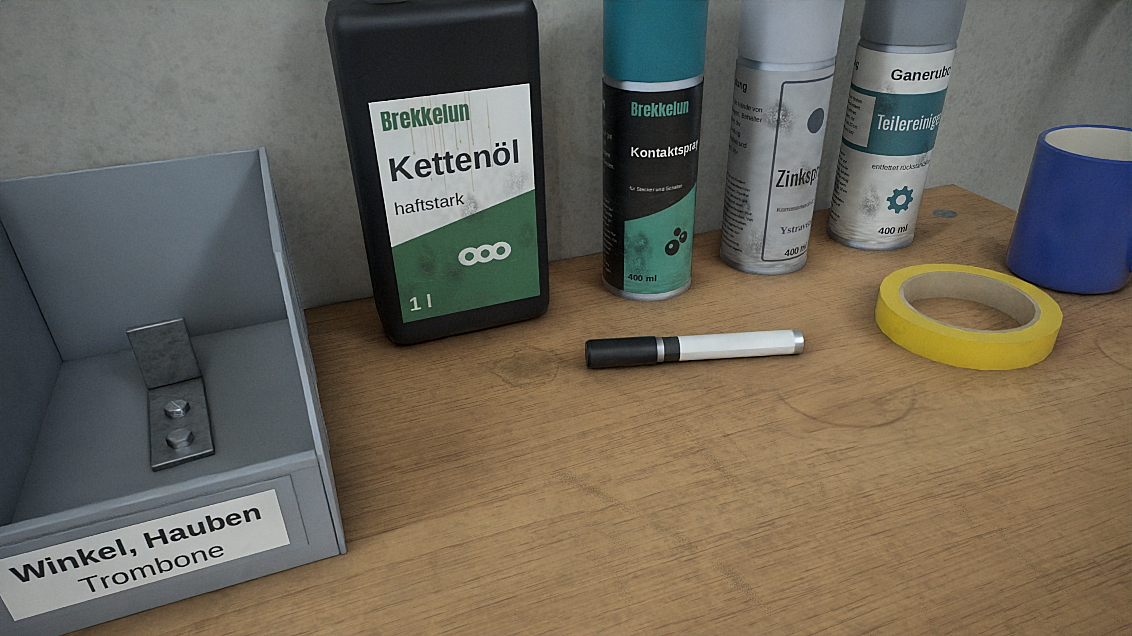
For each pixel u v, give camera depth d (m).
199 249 0.504
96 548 0.321
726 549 0.365
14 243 0.466
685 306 0.557
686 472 0.410
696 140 0.519
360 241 0.566
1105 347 0.497
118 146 0.484
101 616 0.339
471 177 0.472
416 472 0.416
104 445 0.435
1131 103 0.771
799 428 0.438
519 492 0.401
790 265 0.592
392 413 0.461
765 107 0.532
